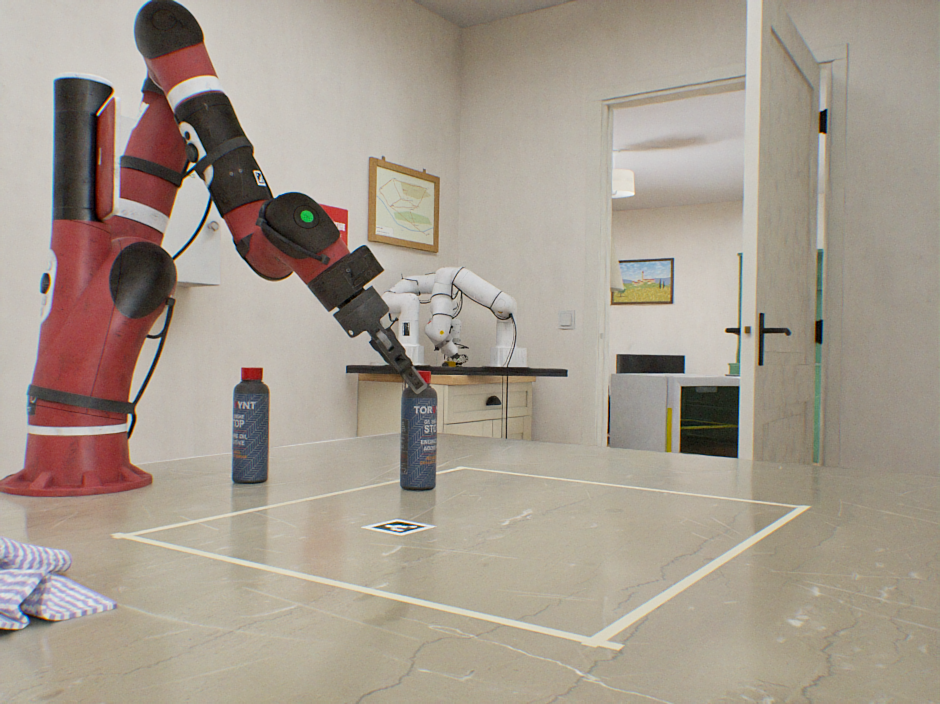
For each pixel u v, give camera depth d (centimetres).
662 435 373.8
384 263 353.9
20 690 50.8
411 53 366.3
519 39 379.4
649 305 881.1
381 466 149.7
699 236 850.7
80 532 93.3
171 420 268.3
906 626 66.0
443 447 180.3
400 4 359.5
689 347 855.9
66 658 56.1
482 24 391.1
